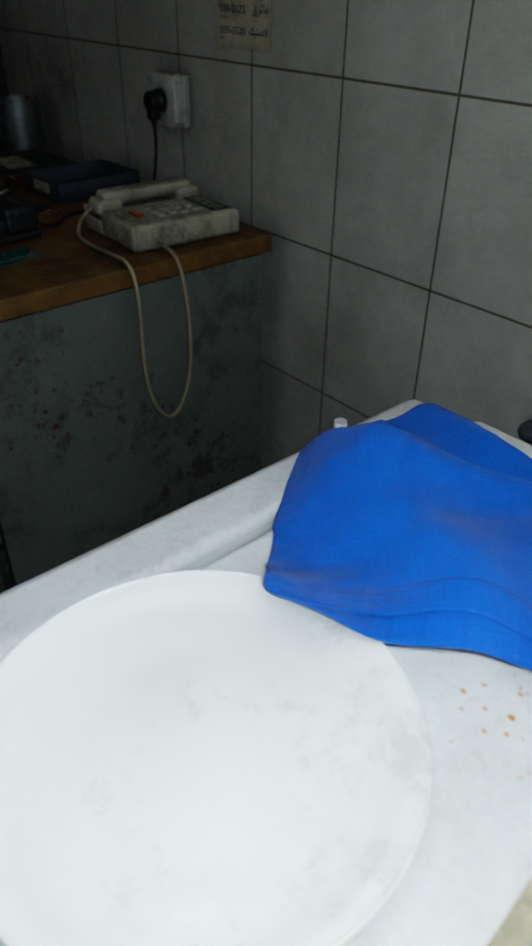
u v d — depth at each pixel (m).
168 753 0.313
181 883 0.268
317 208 1.142
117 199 1.183
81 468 1.171
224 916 0.256
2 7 1.666
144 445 1.238
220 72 1.196
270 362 1.384
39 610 0.395
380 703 0.326
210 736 0.320
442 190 0.957
